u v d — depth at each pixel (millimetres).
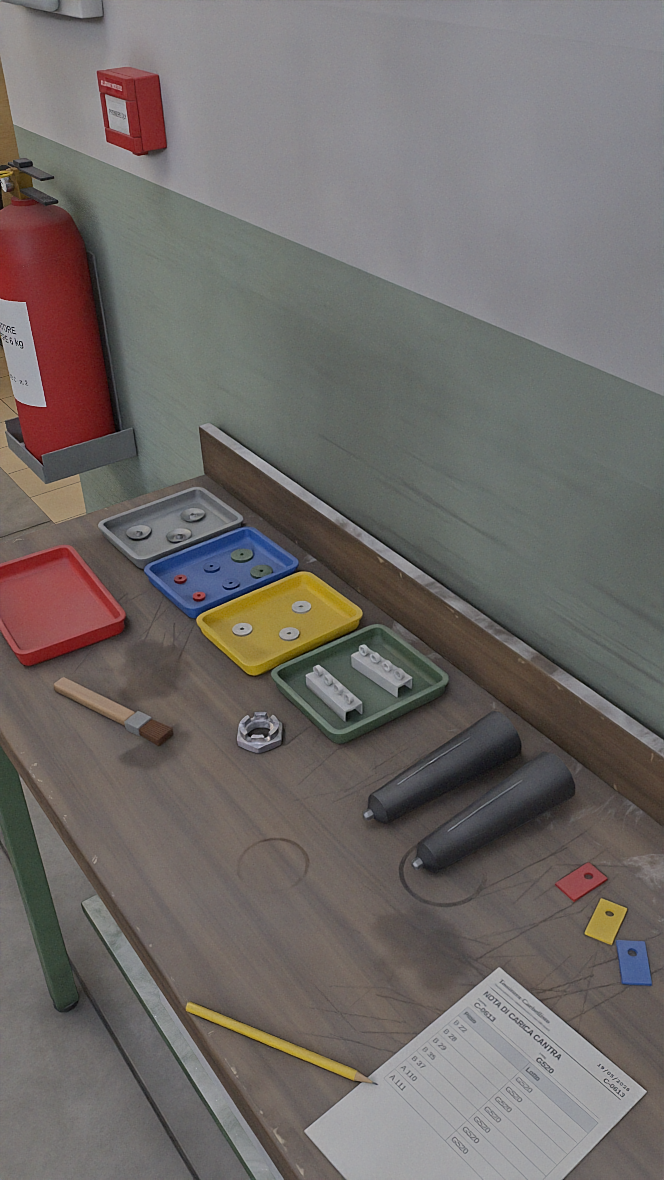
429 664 1215
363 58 1053
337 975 909
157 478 1904
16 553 1479
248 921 958
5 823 1646
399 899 973
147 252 1615
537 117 896
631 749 1031
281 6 1133
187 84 1348
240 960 924
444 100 980
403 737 1149
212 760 1129
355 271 1188
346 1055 849
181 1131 1732
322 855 1018
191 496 1570
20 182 1685
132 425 1916
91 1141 1723
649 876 985
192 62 1320
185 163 1423
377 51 1032
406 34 991
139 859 1021
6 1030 1891
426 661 1219
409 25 984
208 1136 1724
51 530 1527
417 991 894
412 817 1054
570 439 997
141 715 1174
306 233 1242
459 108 968
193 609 1321
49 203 1622
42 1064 1836
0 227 1685
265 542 1447
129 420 1919
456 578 1232
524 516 1092
